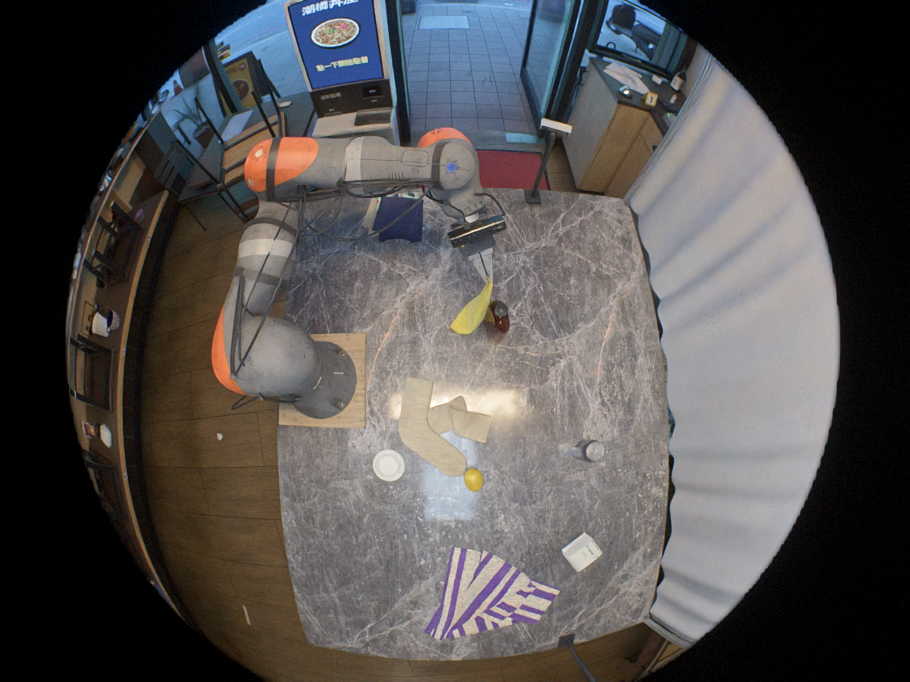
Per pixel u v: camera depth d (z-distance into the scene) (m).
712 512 0.693
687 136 0.739
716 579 0.536
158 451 1.639
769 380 0.541
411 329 1.069
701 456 0.810
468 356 1.051
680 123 0.723
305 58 0.934
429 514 0.936
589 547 0.843
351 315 1.078
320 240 1.143
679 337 0.951
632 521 0.922
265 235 0.602
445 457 0.971
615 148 1.587
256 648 1.277
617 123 1.392
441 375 1.036
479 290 1.102
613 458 0.977
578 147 1.865
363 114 1.308
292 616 1.423
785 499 0.382
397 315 1.079
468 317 1.054
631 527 0.917
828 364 0.297
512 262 1.128
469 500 0.948
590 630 0.814
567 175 2.149
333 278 1.108
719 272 0.734
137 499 1.387
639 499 0.941
